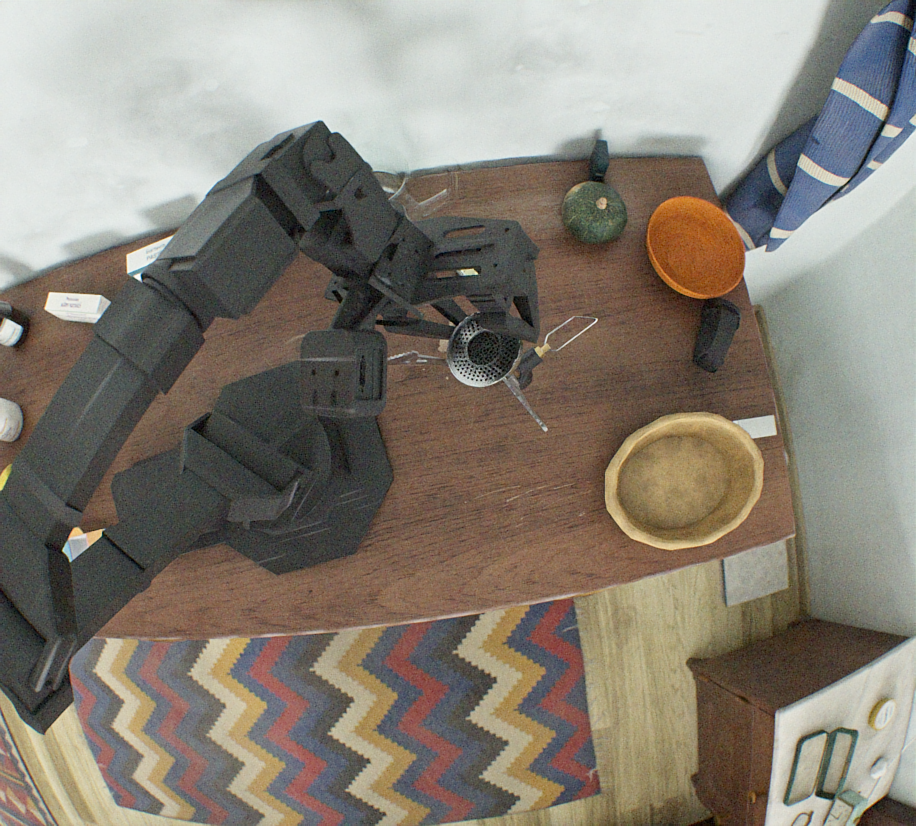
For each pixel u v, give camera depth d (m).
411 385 0.639
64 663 0.214
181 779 1.313
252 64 0.439
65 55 0.321
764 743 0.899
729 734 1.080
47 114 0.385
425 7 0.413
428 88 0.532
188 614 0.594
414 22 0.431
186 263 0.245
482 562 0.610
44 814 1.212
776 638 1.286
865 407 1.096
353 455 0.617
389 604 0.602
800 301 1.309
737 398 0.642
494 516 0.618
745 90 0.555
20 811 1.190
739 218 0.797
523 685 1.392
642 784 1.345
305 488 0.538
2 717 1.291
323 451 0.544
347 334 0.325
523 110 0.592
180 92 0.444
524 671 1.399
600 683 1.399
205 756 1.332
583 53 0.498
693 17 0.433
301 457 0.543
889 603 0.996
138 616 0.591
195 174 0.587
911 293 0.865
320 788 1.330
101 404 0.242
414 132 0.607
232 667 1.384
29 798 1.221
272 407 0.550
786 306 1.382
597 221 0.623
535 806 1.331
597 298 0.657
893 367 0.971
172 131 0.498
